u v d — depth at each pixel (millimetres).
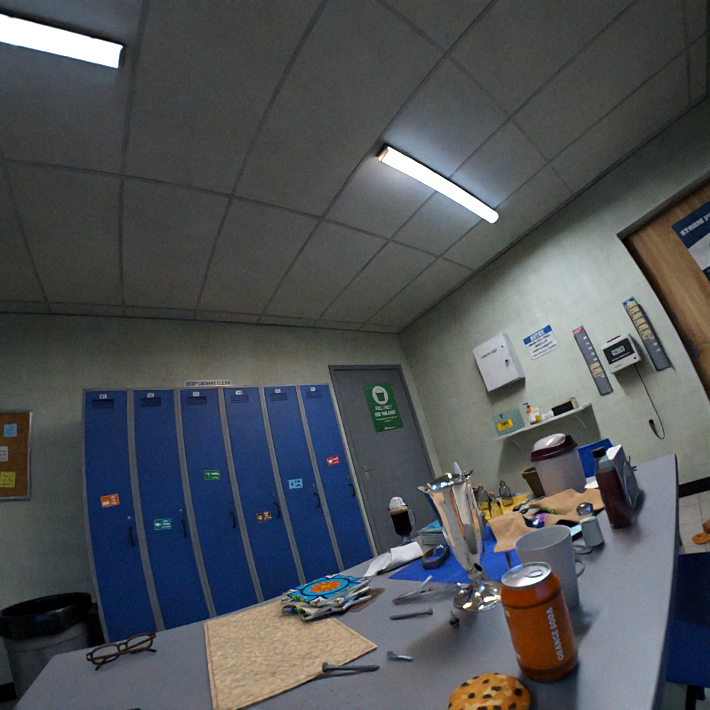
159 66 830
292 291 2611
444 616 408
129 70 794
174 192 1406
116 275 1763
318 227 2001
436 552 704
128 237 1541
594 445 1199
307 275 2466
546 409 2522
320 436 2294
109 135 989
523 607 228
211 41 819
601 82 1229
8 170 870
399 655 321
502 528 698
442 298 3466
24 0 439
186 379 2305
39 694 227
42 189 1037
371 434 3133
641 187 1788
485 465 3000
